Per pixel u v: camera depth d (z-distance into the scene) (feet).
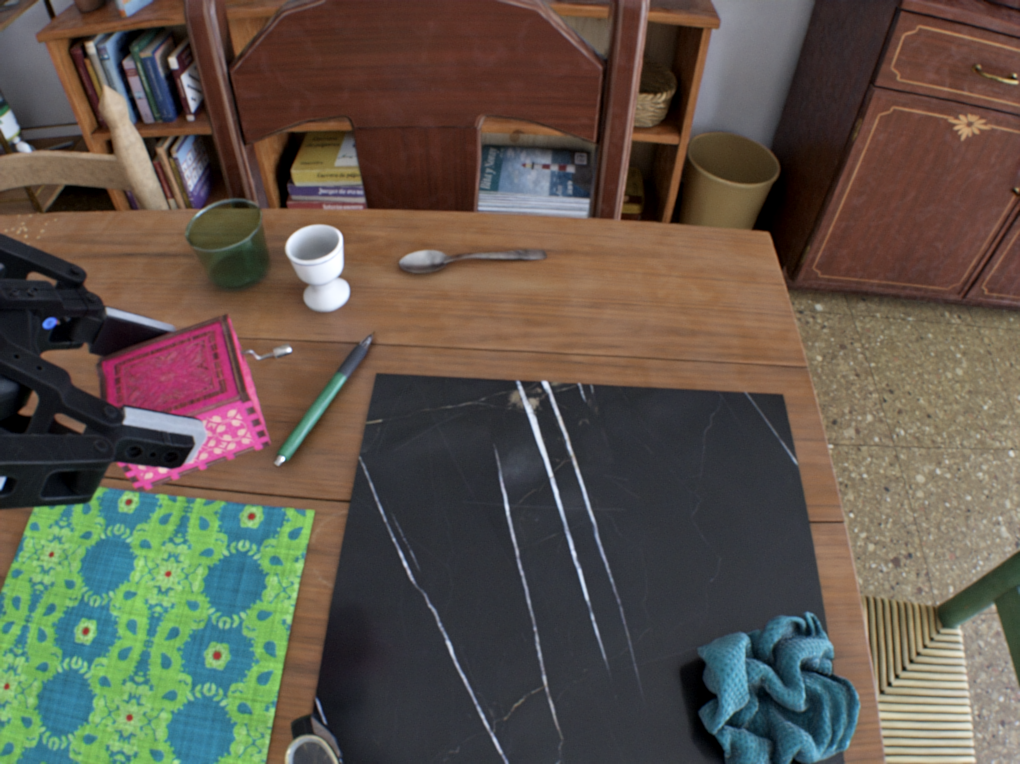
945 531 4.105
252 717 1.245
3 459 0.581
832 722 1.199
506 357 1.835
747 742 1.159
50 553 1.439
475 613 1.401
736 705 1.185
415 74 2.122
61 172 2.355
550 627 1.383
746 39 4.873
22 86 5.352
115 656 1.301
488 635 1.372
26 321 0.742
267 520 1.521
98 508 1.521
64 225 2.207
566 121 2.240
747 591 1.427
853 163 4.190
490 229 2.157
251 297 1.969
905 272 4.921
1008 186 4.137
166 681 1.277
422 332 1.887
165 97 4.777
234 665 1.309
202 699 1.260
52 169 2.347
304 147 5.450
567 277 2.026
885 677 2.199
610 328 1.903
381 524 1.526
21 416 0.725
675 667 1.327
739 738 1.169
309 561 1.470
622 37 1.995
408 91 2.167
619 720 1.261
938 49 3.438
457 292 1.983
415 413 1.715
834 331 5.210
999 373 4.965
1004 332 5.257
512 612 1.403
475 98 2.185
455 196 2.494
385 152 2.359
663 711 1.270
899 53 3.508
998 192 4.193
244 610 1.386
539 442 1.666
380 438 1.668
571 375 1.800
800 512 1.545
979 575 3.893
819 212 4.617
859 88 3.888
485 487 1.589
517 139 5.742
